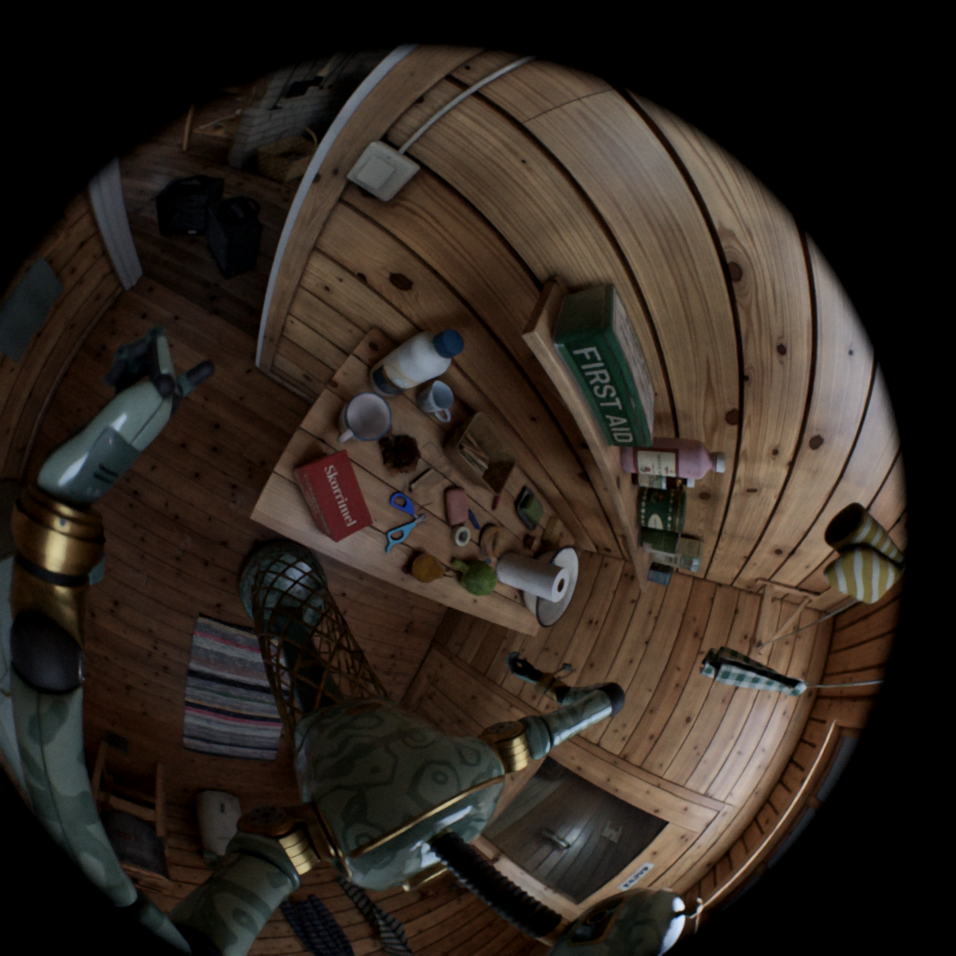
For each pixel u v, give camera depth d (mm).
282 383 1004
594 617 1114
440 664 1643
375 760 255
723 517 469
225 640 1033
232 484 987
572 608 1217
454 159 125
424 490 679
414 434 637
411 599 1621
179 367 733
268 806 181
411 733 308
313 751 296
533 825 1147
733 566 564
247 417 969
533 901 89
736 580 607
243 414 956
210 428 885
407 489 652
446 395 614
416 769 246
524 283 296
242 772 1084
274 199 626
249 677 1112
